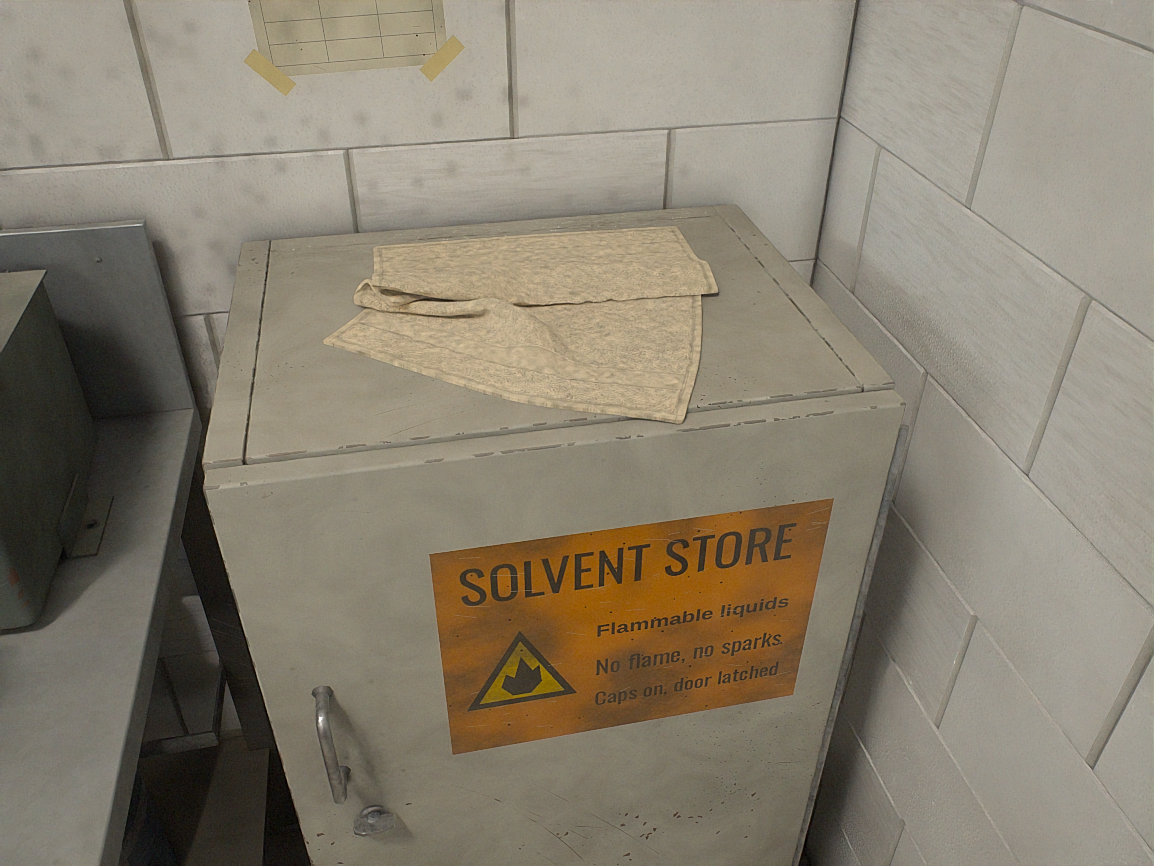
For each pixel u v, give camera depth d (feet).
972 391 3.403
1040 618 3.169
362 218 3.921
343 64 3.551
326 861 3.643
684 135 4.013
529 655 3.218
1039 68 2.871
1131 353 2.639
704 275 3.489
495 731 3.410
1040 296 2.983
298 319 3.298
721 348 3.162
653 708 3.530
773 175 4.206
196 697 5.277
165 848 4.515
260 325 3.276
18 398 3.090
